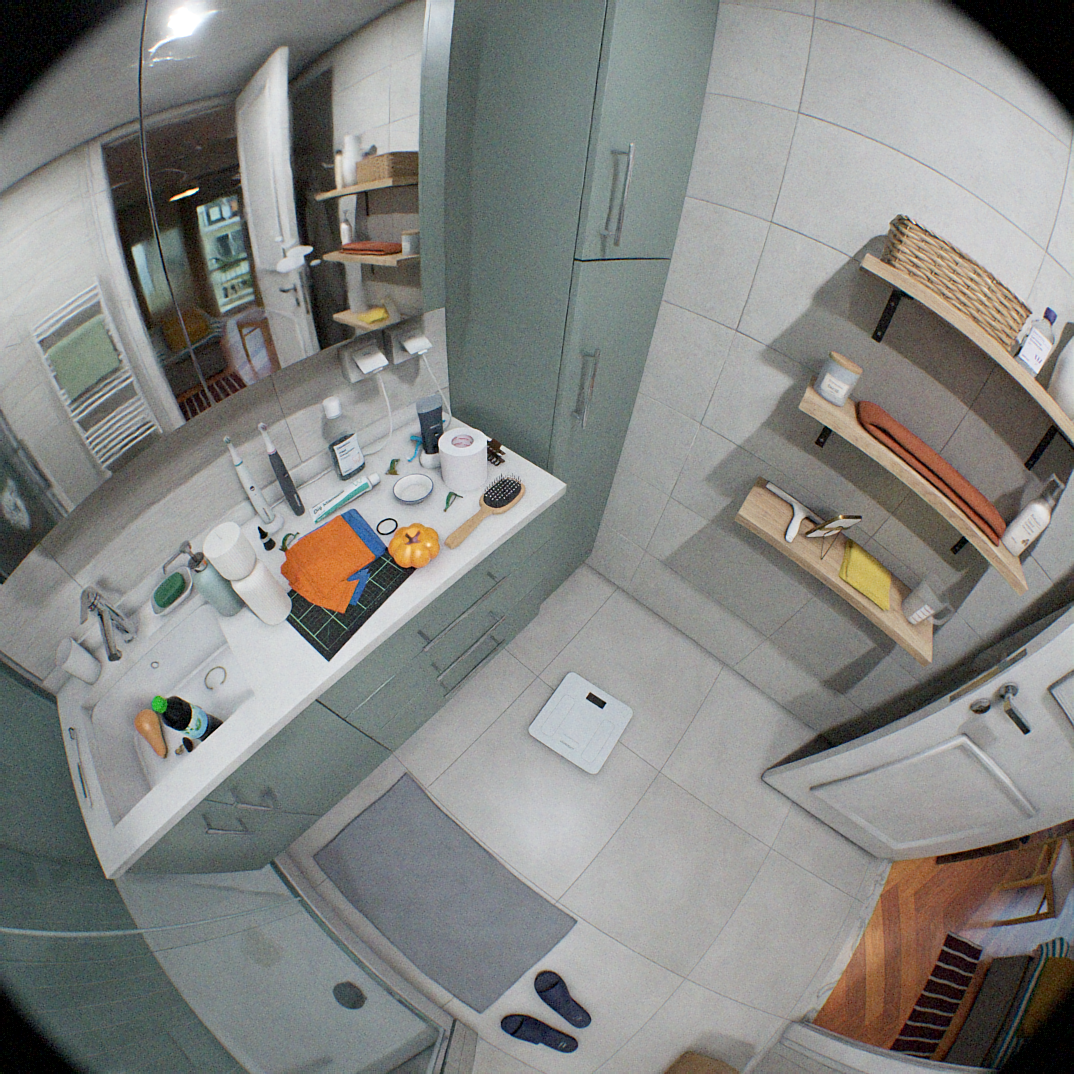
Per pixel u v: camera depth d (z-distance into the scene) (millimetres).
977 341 292
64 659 385
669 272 803
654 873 1028
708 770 1268
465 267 726
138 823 323
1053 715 271
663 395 1060
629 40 227
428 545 686
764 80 293
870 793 822
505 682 1450
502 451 884
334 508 769
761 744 1328
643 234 629
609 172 448
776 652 1309
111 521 453
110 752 419
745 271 678
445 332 907
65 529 362
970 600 637
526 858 1055
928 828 665
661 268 765
